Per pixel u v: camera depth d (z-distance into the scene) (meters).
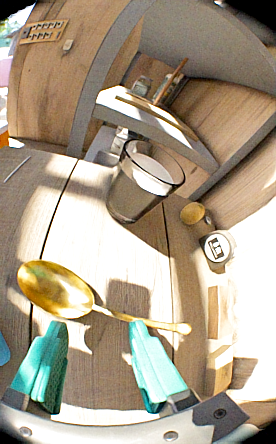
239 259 0.249
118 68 0.667
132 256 0.189
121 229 0.203
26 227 0.143
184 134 0.330
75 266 0.150
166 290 0.184
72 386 0.072
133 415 0.061
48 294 0.119
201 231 0.291
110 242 0.186
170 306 0.174
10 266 0.114
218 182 0.348
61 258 0.147
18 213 0.144
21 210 0.148
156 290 0.178
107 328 0.129
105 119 0.218
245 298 0.204
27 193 0.162
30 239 0.139
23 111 0.861
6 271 0.109
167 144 0.265
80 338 0.111
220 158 0.345
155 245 0.215
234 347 0.169
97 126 1.196
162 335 0.147
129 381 0.097
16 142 1.091
